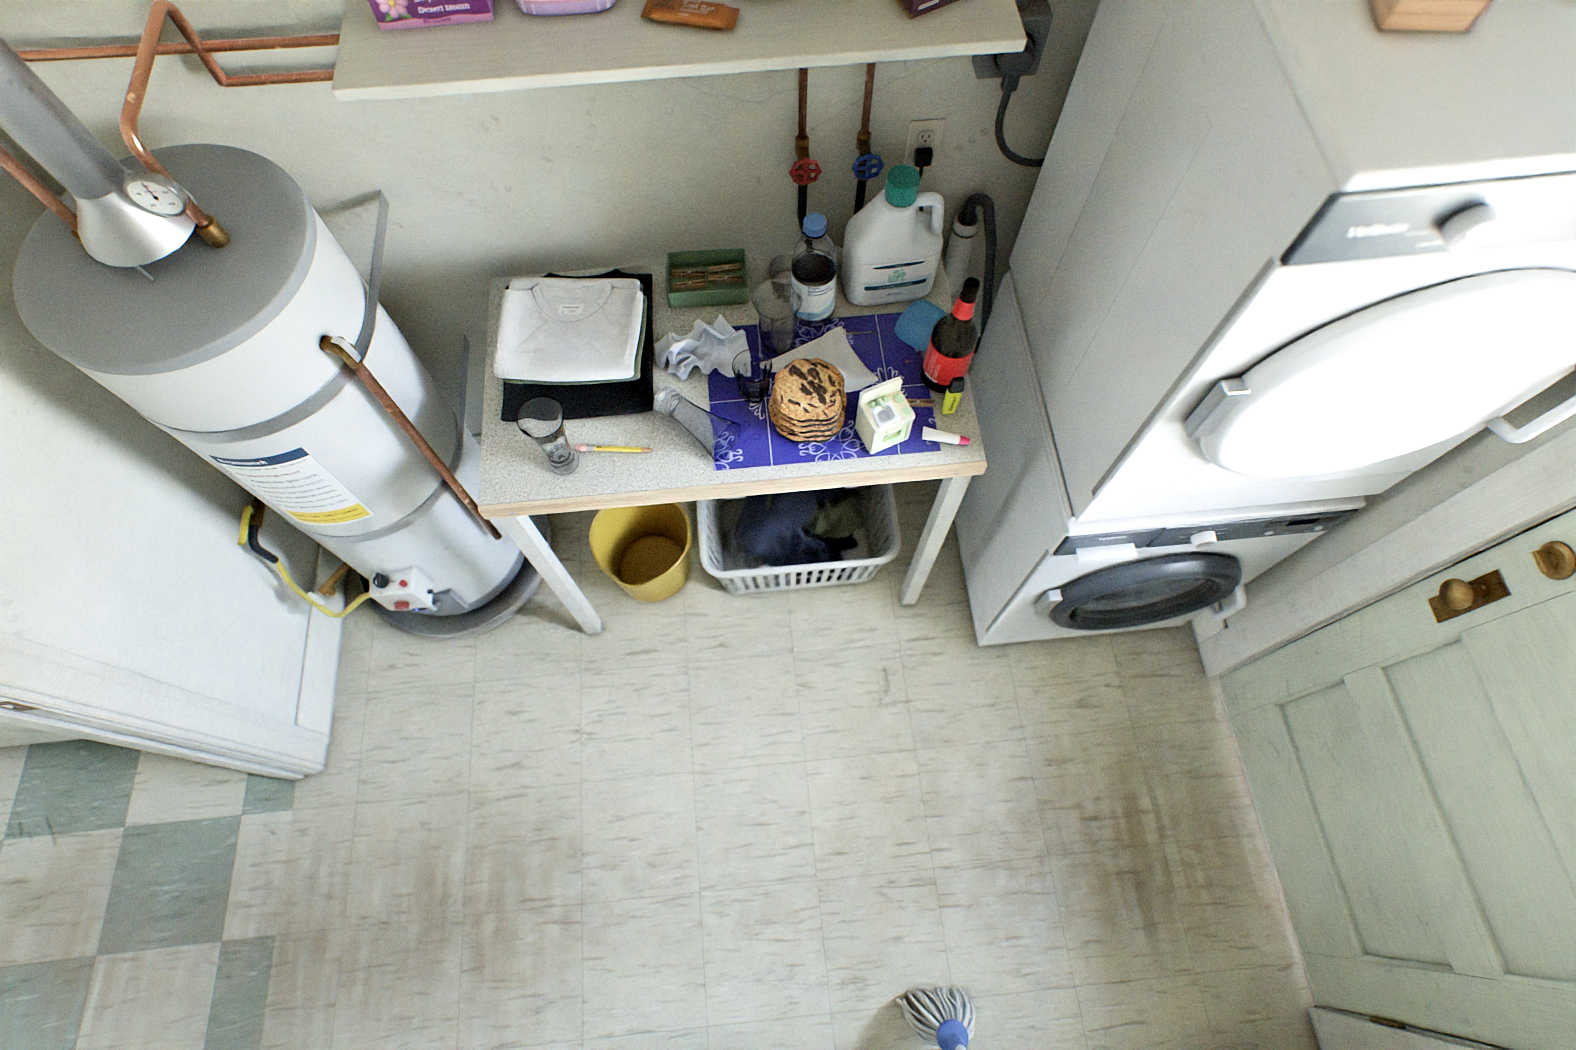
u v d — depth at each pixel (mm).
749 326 1732
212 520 1913
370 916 2119
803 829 2194
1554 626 1328
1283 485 1496
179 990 2058
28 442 1450
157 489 1747
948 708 2316
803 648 2387
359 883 2150
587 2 1210
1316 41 870
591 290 1694
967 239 1828
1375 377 1078
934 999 1924
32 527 1441
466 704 2331
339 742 2292
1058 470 1634
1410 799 1657
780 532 2292
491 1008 2035
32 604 1427
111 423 1638
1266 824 2152
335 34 1321
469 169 1617
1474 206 852
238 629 1971
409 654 2390
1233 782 2229
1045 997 2034
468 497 1935
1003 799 2219
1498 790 1476
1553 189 841
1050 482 1679
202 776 2260
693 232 1829
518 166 1621
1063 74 1548
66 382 1541
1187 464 1369
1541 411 1315
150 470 1732
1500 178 825
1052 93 1584
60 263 1306
